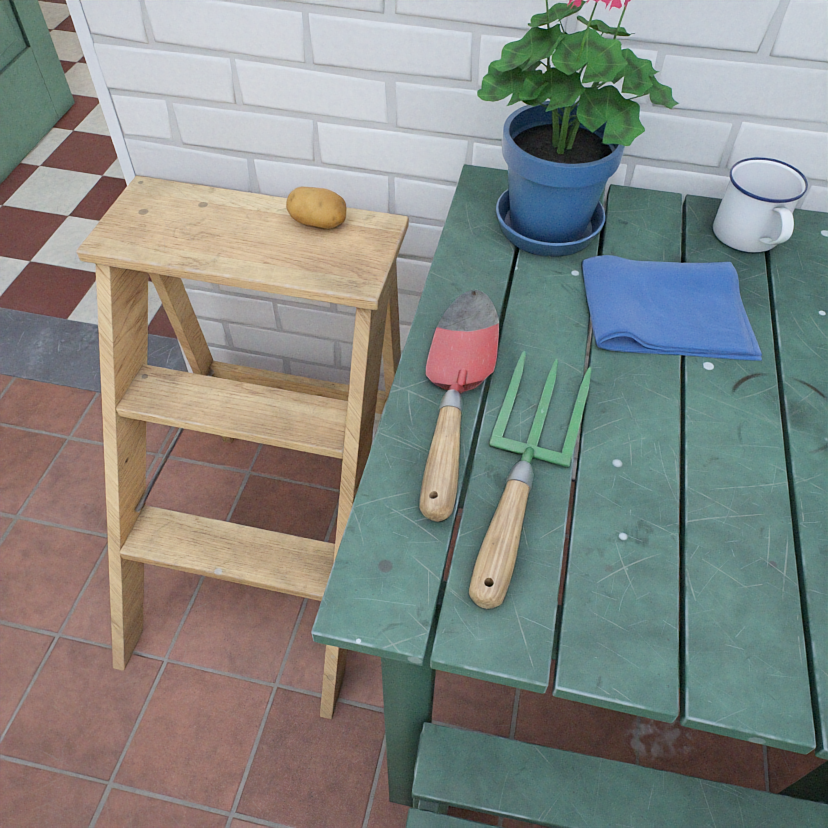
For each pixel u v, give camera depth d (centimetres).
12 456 163.1
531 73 80.9
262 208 110.6
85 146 237.7
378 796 122.1
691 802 81.8
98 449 164.6
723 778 124.5
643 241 95.8
